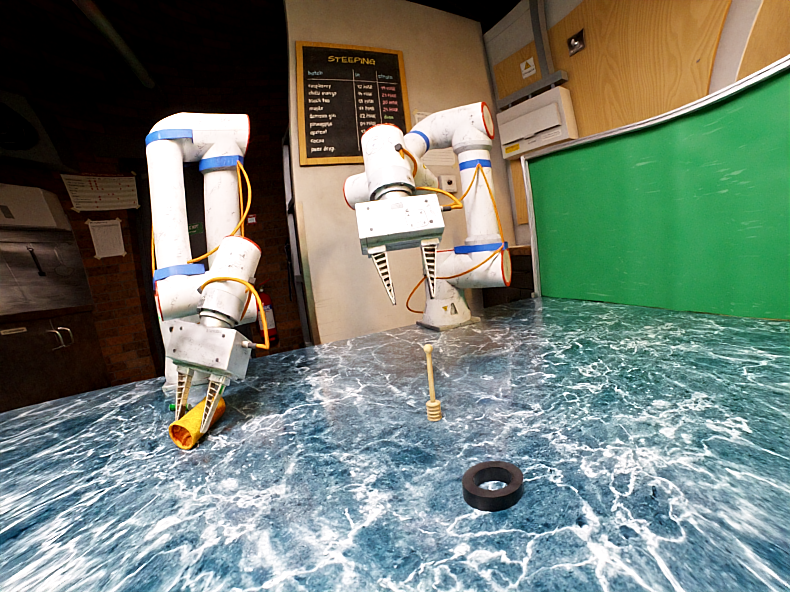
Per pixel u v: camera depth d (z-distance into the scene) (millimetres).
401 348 864
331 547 249
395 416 503
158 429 474
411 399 559
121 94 2160
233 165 696
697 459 282
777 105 621
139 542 259
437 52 1630
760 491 245
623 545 211
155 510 293
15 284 2015
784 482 254
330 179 1455
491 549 233
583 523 240
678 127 748
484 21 3566
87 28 2096
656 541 210
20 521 320
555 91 1347
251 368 807
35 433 513
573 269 1207
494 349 767
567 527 240
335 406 557
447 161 1715
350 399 581
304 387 655
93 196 2130
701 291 786
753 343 539
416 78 1590
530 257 1464
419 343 891
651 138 821
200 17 2340
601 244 1081
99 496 325
